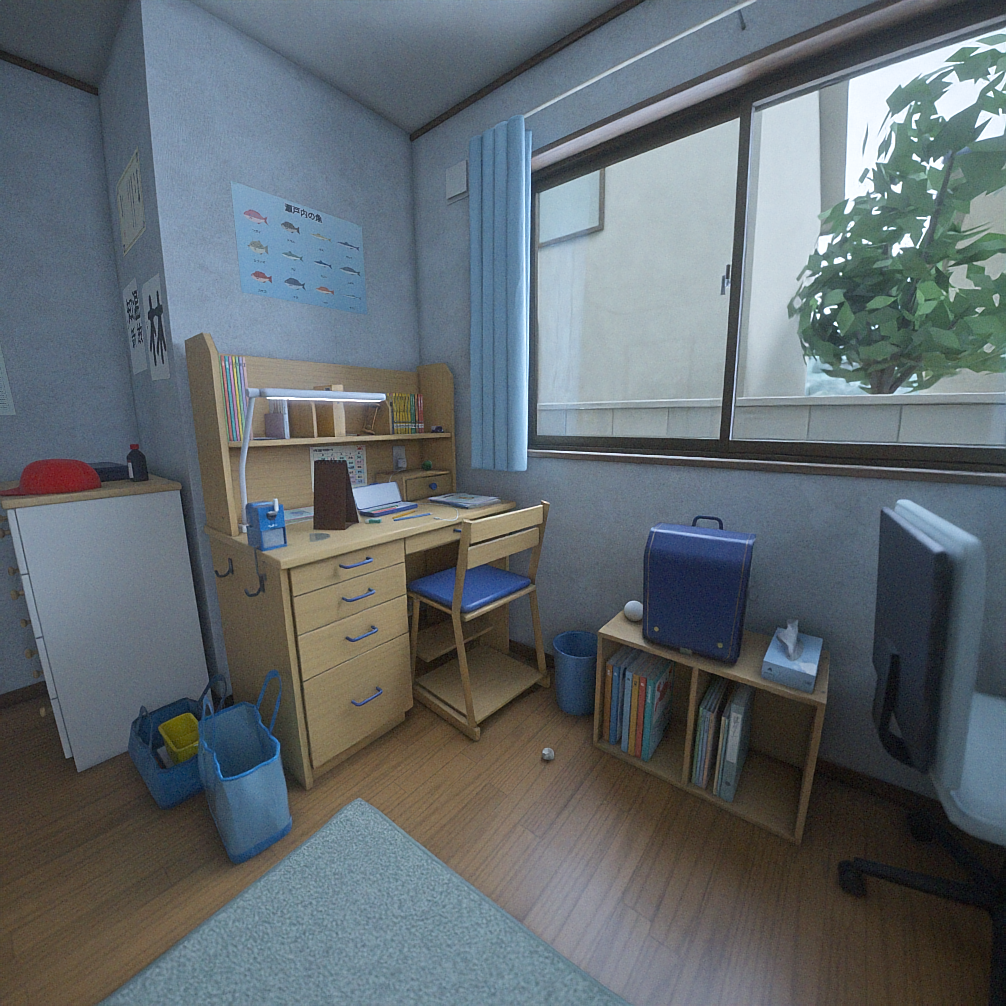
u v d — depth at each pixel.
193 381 1.324
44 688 1.640
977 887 0.818
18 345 1.495
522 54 1.485
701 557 1.126
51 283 1.543
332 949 0.836
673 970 0.803
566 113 1.460
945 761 0.656
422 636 1.774
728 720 1.138
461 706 1.527
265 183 1.482
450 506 1.727
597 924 0.888
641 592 1.553
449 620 1.917
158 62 1.206
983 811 0.639
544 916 0.905
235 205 1.418
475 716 1.474
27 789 1.199
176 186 1.285
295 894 0.939
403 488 1.816
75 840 1.052
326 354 1.737
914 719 0.711
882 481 1.082
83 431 1.667
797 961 0.807
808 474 1.183
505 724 1.514
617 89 1.342
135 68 1.244
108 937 0.843
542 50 1.468
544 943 0.848
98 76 1.502
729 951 0.830
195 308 1.367
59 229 1.540
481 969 0.804
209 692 1.551
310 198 1.611
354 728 1.331
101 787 1.220
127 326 1.676
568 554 1.728
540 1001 0.753
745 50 1.116
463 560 1.347
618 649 1.450
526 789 1.239
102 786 1.223
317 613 1.193
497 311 1.584
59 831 1.074
